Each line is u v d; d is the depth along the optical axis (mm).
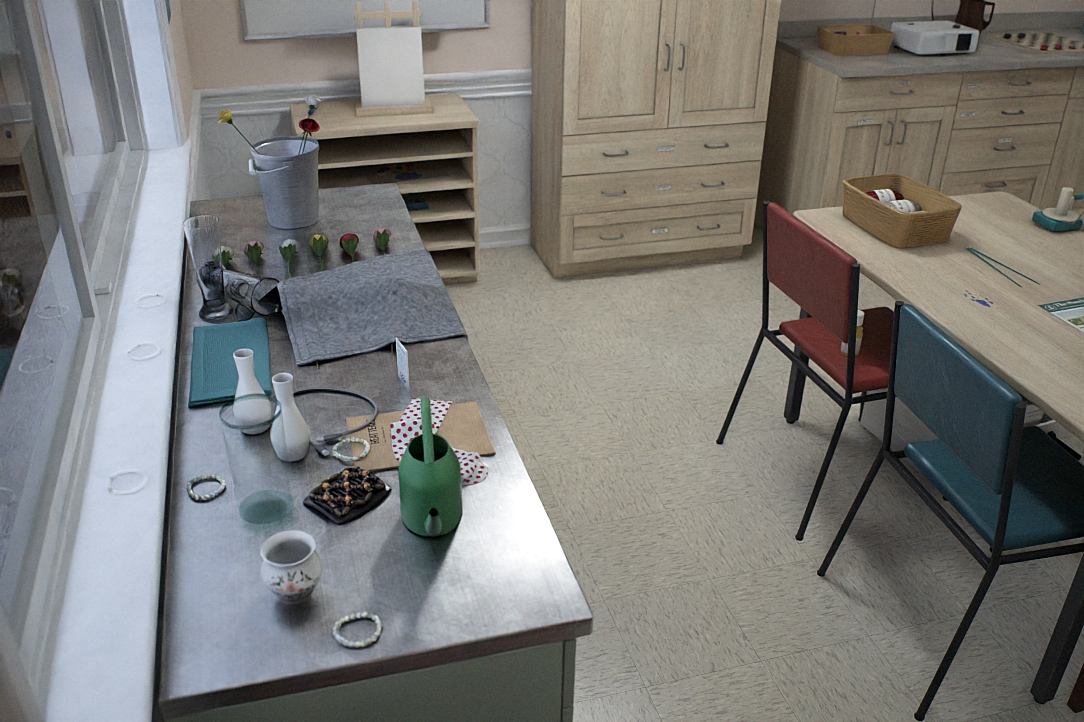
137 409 1669
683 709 2277
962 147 4316
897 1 4554
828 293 2571
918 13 4614
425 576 1415
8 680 690
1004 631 2494
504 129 4339
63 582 1299
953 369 2058
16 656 734
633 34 3789
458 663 1321
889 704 2290
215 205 2676
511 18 4111
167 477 1685
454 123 3795
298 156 2430
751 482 3040
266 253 2399
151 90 2807
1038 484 2274
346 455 1671
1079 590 2109
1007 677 2360
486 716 1389
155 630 1241
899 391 2315
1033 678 2357
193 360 1922
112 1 2645
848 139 4144
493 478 1620
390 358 1959
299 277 2254
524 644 1337
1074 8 4835
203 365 1907
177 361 2030
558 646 1358
